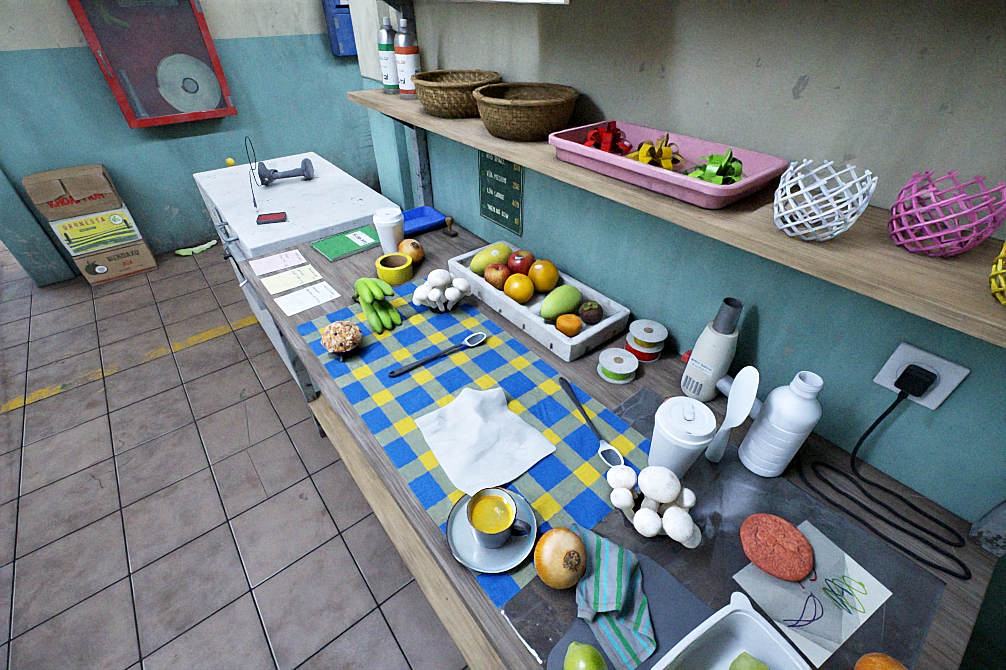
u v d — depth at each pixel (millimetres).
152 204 3021
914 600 612
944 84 542
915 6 535
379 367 988
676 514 620
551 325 1082
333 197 1779
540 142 903
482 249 1315
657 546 672
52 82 2471
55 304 2679
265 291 1238
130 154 2824
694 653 560
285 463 1781
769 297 813
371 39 1461
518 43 1042
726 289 874
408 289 1243
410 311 1158
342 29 3082
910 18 542
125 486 1701
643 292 1042
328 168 2063
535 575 638
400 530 1331
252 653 1274
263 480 1720
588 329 1007
